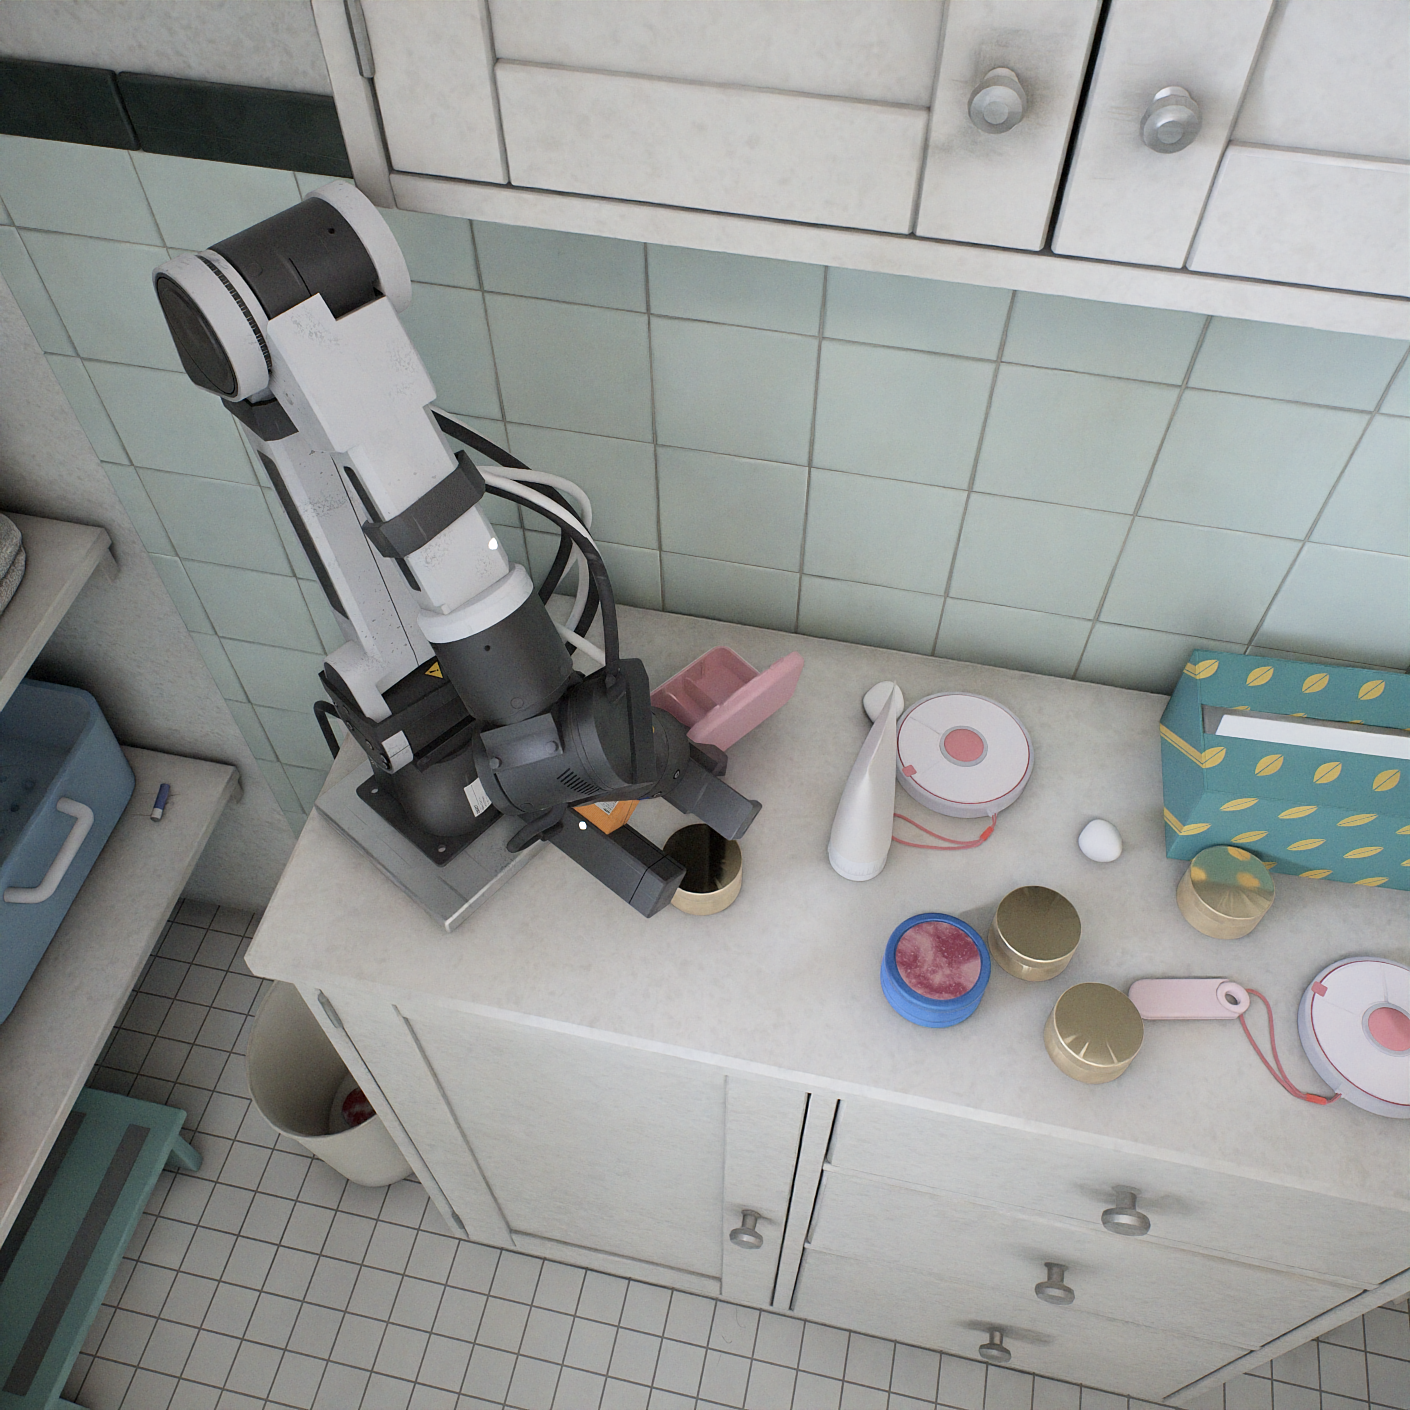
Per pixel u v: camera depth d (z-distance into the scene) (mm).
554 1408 1441
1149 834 898
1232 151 493
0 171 840
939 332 783
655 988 834
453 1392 1451
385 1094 1071
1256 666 876
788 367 829
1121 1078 798
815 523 937
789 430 872
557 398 894
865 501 909
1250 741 841
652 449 914
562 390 887
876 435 859
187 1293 1512
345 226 561
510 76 531
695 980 837
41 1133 1201
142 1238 1548
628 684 658
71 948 1309
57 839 1263
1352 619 899
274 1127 1351
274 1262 1531
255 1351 1476
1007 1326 1245
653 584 1032
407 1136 1170
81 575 1105
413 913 866
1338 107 477
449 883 862
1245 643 941
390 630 738
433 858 868
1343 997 812
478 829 881
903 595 979
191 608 1205
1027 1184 904
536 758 639
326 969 843
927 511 904
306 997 918
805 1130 919
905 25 487
